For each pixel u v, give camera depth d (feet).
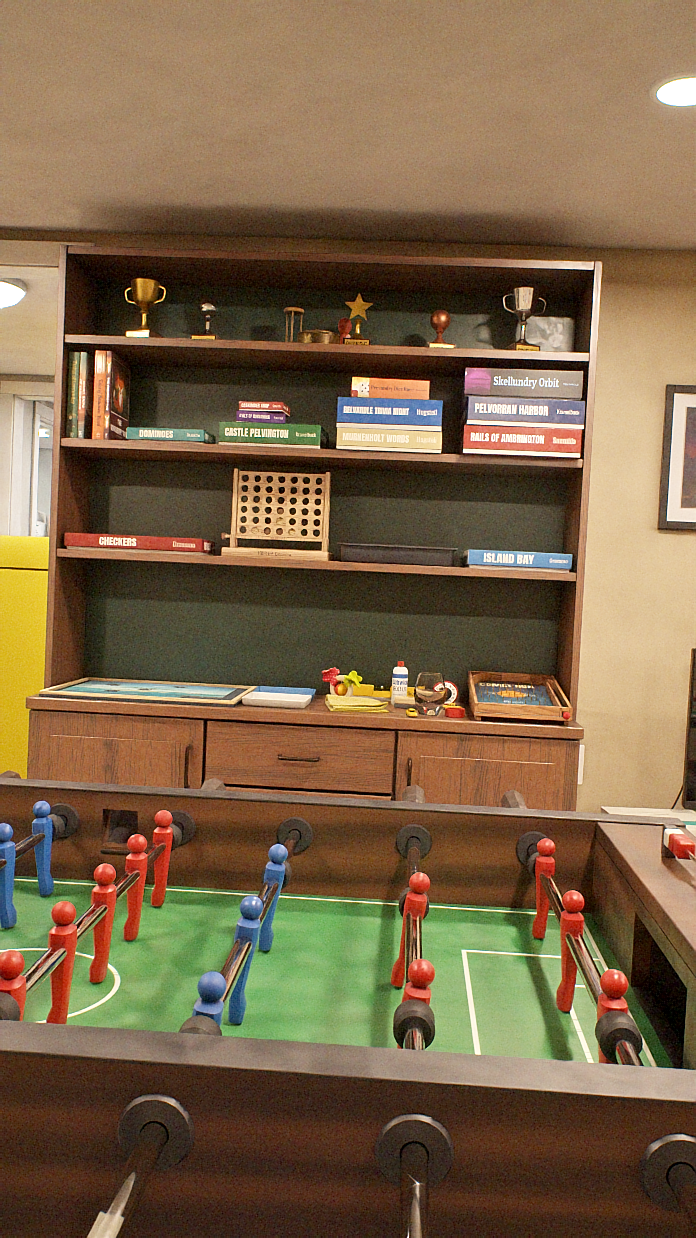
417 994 2.598
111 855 4.424
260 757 8.675
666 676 9.796
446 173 8.102
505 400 8.749
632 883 3.582
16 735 14.164
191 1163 2.009
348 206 8.923
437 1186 1.984
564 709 8.522
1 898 3.773
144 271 9.454
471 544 9.799
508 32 5.998
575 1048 3.035
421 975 2.600
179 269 9.339
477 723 8.529
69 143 7.876
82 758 8.750
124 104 7.168
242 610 9.945
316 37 6.156
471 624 9.828
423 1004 2.564
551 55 6.233
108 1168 2.019
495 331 9.710
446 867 4.345
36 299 12.568
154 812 4.406
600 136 7.311
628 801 9.861
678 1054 3.028
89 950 3.625
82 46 6.396
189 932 3.854
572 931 3.232
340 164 8.026
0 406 17.642
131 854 3.713
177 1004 3.209
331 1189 1.996
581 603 8.873
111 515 9.981
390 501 9.826
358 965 3.606
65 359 9.109
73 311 9.253
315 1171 1.996
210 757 8.699
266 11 5.898
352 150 7.753
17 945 3.639
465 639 9.836
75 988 3.293
